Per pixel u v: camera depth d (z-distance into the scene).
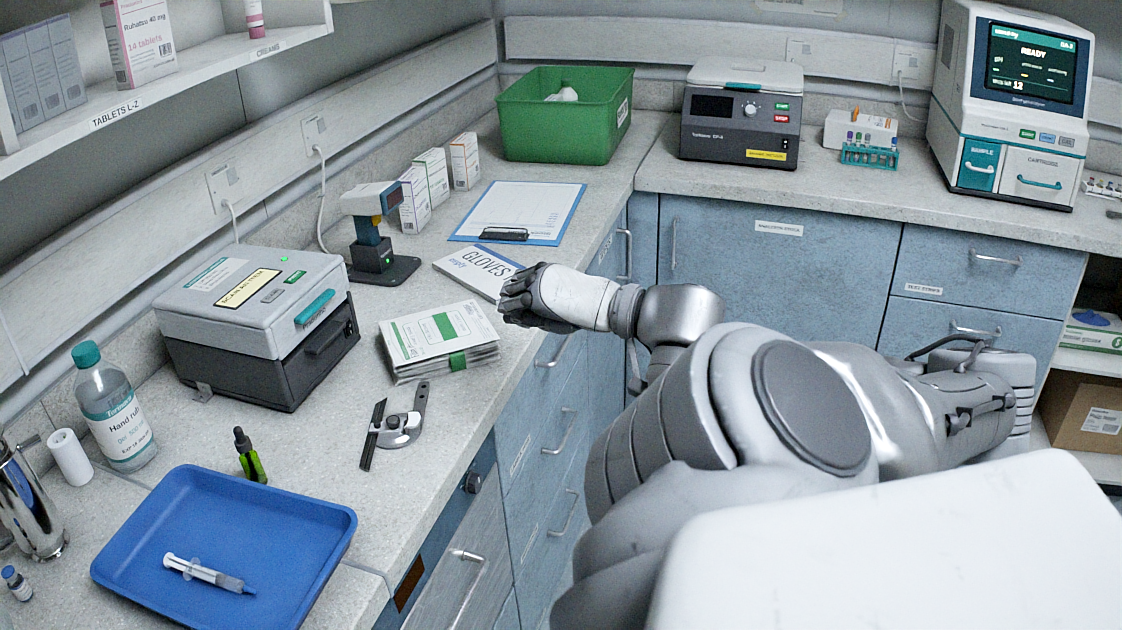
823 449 0.246
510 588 1.261
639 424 0.284
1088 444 1.773
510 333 1.114
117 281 0.938
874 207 1.508
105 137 0.905
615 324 0.801
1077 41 1.278
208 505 0.805
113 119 0.684
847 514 0.177
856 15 1.794
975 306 1.559
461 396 0.984
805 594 0.157
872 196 1.531
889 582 0.156
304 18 1.037
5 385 0.758
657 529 0.223
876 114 1.917
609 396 1.853
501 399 1.004
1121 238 1.332
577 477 1.630
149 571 0.711
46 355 0.824
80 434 0.917
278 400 0.950
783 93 1.633
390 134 1.702
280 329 0.909
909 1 1.715
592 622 0.212
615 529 0.235
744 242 1.690
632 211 1.746
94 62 0.848
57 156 0.827
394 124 1.712
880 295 1.637
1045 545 0.157
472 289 1.228
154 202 0.987
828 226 1.594
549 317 0.815
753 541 0.173
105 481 0.841
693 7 1.945
